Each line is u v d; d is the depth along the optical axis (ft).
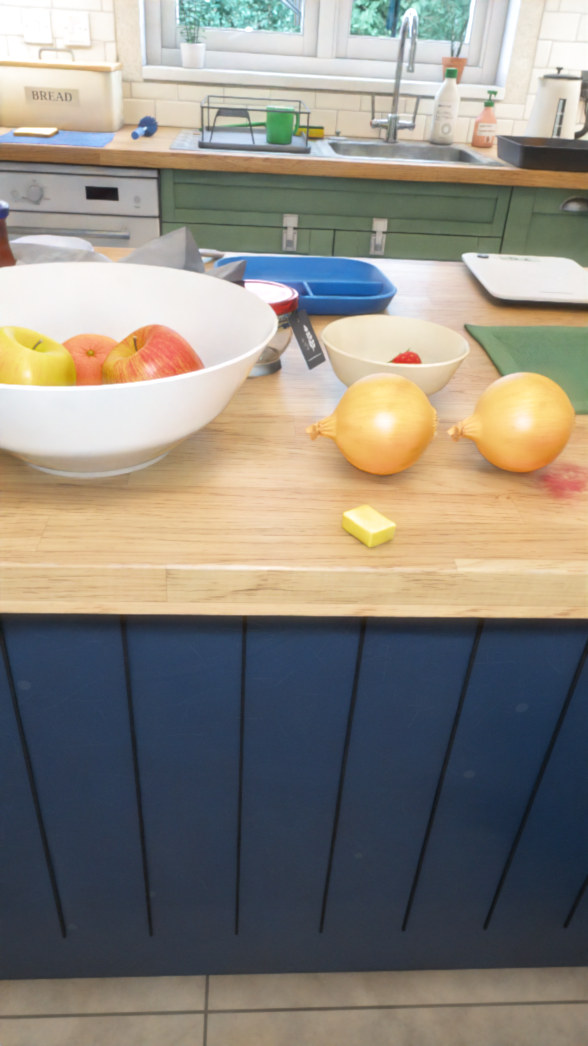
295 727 2.741
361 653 2.538
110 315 2.154
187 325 2.109
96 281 2.143
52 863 3.128
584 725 2.810
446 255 7.324
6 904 3.278
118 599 1.547
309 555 1.563
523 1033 3.557
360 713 2.717
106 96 7.350
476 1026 3.572
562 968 3.820
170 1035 3.471
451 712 2.737
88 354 1.965
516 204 7.094
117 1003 3.573
